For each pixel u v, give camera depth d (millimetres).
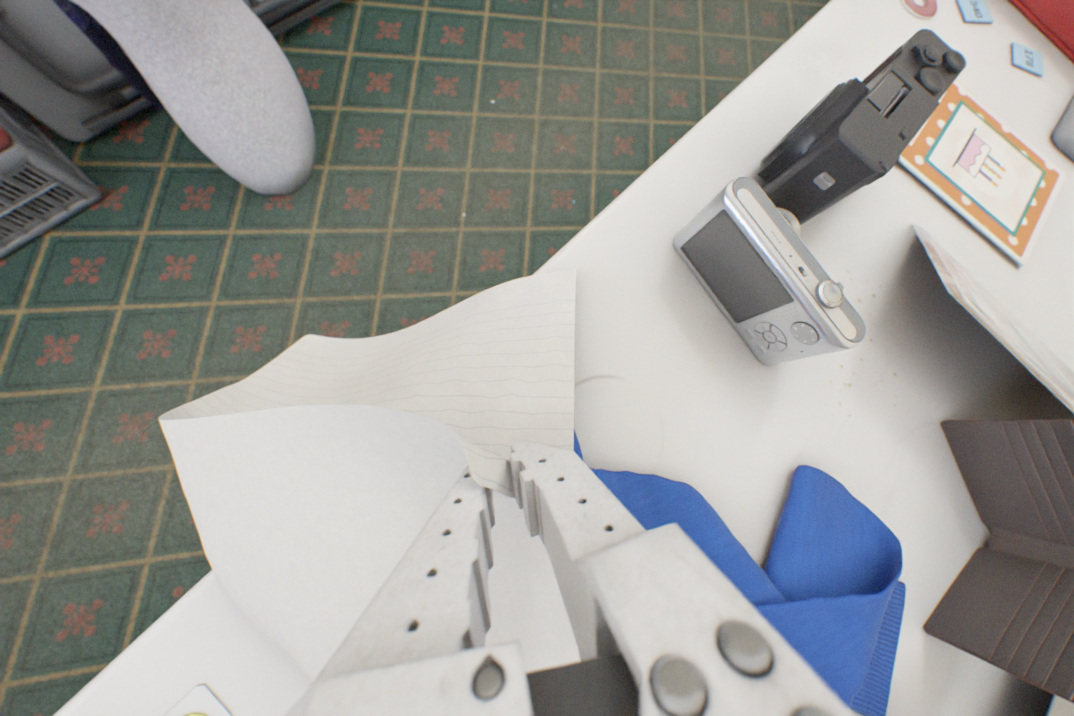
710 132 249
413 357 210
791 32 1337
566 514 82
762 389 218
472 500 91
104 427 779
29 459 749
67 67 790
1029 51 319
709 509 188
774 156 213
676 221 231
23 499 735
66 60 784
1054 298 270
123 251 850
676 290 222
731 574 181
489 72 1100
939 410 235
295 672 157
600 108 1139
